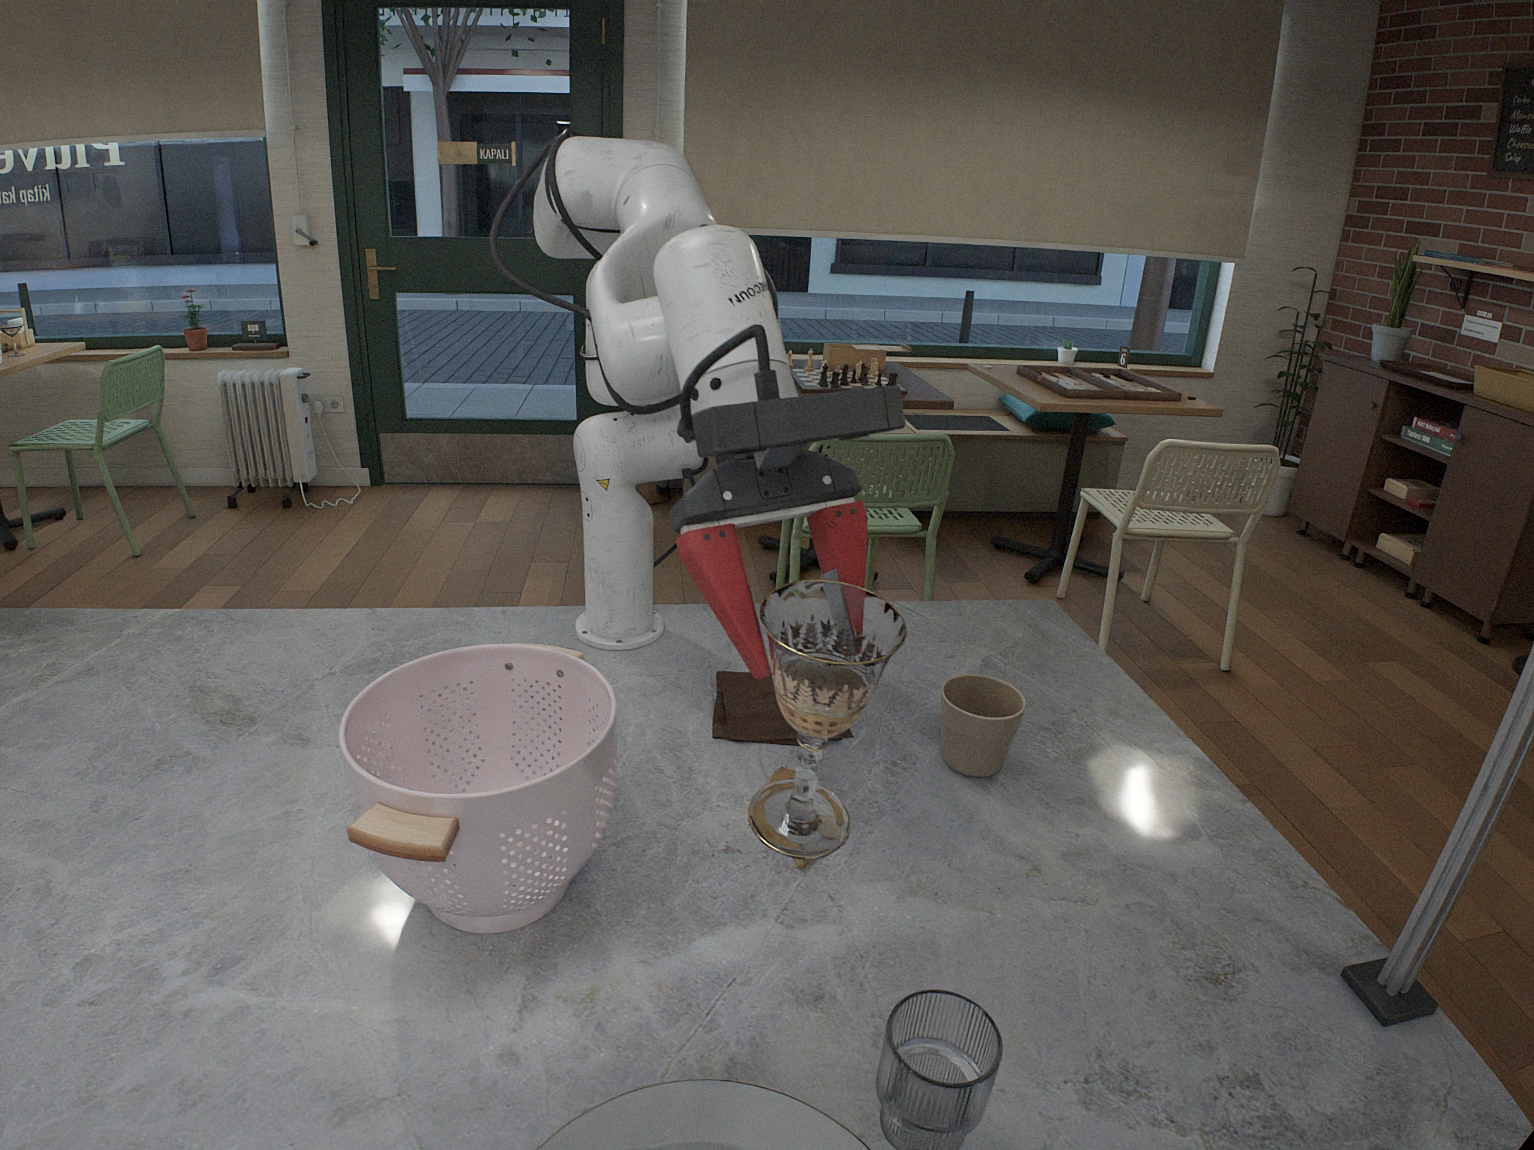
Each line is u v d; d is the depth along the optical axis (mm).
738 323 542
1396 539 3373
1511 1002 1438
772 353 548
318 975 649
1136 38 3563
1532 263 2952
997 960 696
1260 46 3608
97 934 659
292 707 995
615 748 707
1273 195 3911
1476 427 2879
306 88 3382
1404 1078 567
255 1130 522
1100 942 713
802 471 548
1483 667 2736
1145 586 3147
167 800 825
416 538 3467
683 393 513
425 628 1191
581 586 3108
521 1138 538
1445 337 3418
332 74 3366
